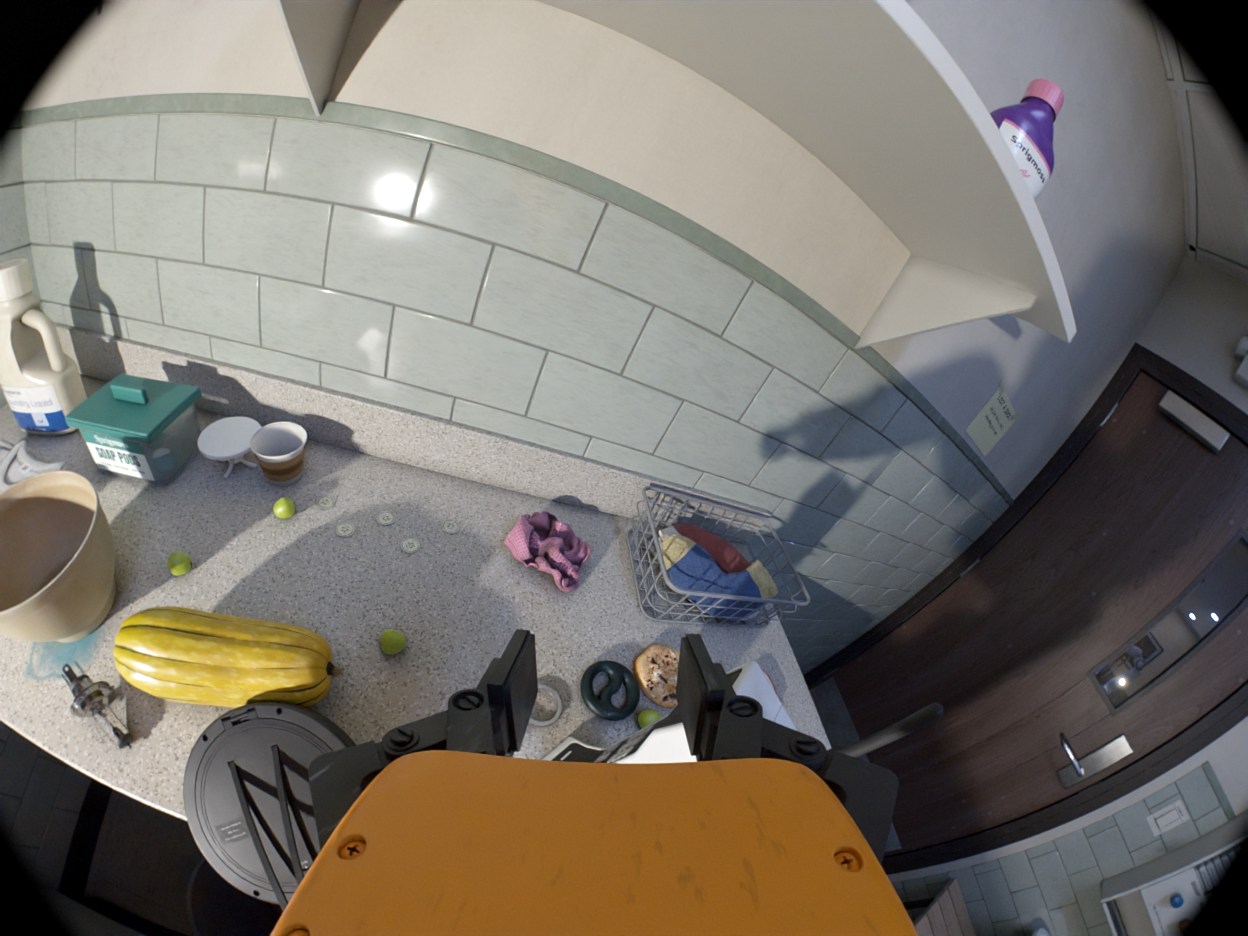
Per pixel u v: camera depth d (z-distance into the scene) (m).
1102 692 0.472
